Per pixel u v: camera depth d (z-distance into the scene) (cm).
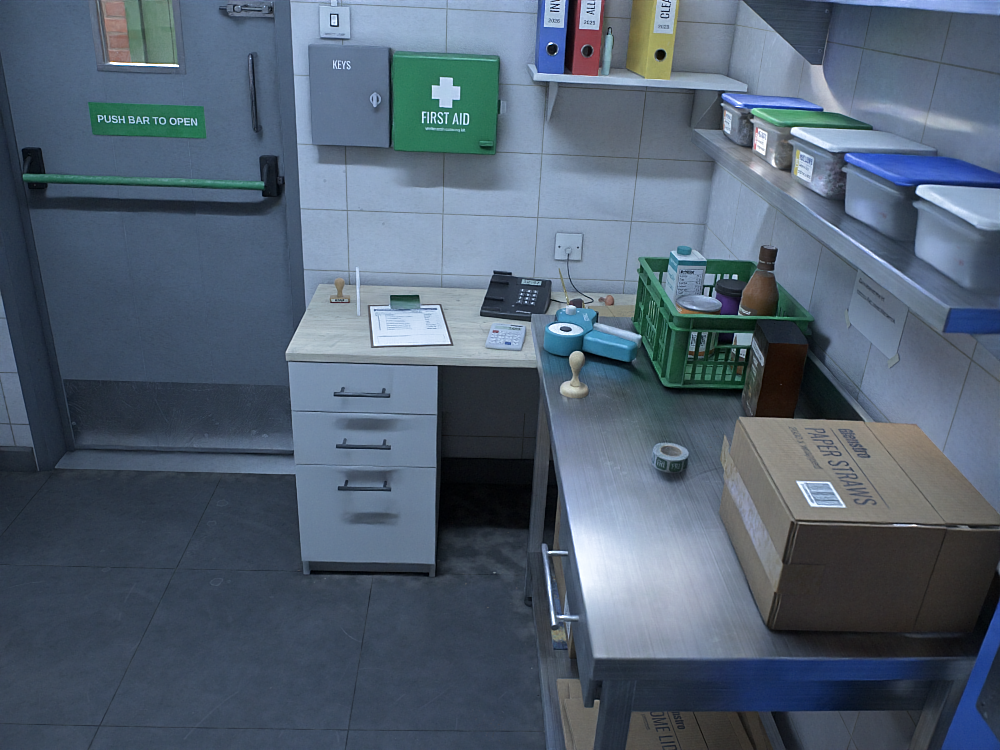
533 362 225.4
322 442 233.7
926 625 111.8
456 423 296.6
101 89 258.0
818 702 120.1
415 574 257.9
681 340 173.7
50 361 294.9
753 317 171.6
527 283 261.1
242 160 269.0
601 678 107.5
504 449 301.9
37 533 266.1
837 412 163.3
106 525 271.9
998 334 90.9
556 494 302.0
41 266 281.3
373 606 243.9
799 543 105.7
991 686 95.7
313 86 240.4
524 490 303.4
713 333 189.9
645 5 224.2
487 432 298.6
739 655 107.6
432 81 236.4
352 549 249.6
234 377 301.6
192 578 250.7
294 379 225.2
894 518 105.7
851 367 165.2
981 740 97.3
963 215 92.7
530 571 231.0
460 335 237.7
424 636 233.8
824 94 180.8
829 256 176.5
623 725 115.0
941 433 133.3
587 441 156.2
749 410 166.5
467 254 270.4
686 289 198.7
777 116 156.9
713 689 118.2
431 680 219.3
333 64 238.0
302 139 253.0
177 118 262.5
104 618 233.3
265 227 278.7
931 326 137.0
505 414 295.8
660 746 175.9
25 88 256.9
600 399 172.2
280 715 206.2
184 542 266.1
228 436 311.7
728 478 131.6
